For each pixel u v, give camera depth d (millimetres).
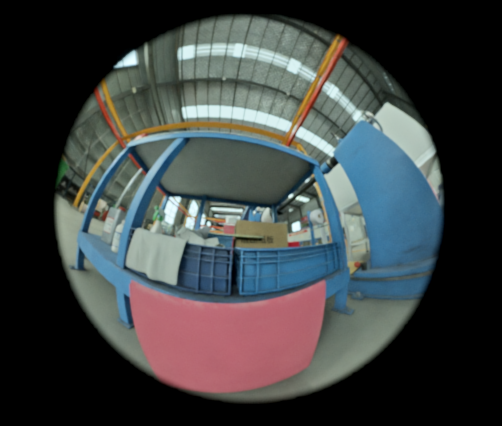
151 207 7366
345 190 816
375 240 200
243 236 512
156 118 4325
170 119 6189
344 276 190
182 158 463
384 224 168
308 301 77
